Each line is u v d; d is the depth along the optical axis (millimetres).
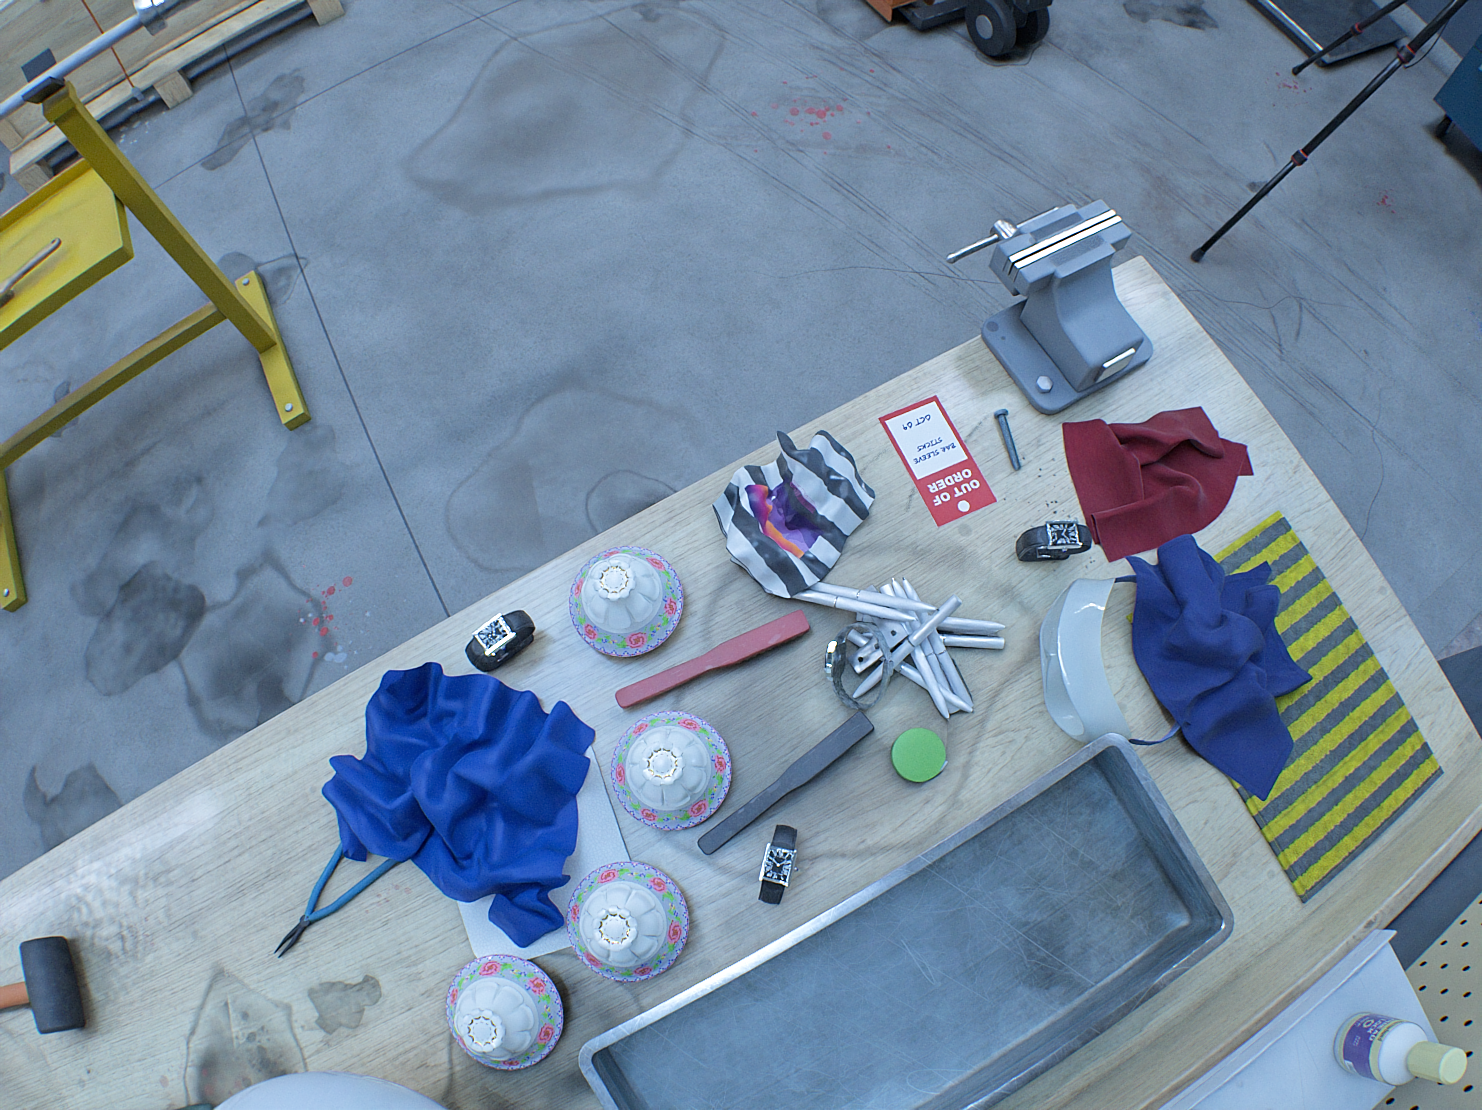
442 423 1930
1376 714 803
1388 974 439
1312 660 823
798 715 827
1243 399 918
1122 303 956
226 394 1976
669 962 734
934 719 823
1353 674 817
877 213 2077
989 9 2112
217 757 822
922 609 793
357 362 1987
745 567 849
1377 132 2197
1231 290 2006
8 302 1351
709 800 772
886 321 1982
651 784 738
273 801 808
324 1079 573
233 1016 743
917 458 901
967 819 794
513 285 2036
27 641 1796
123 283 2103
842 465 866
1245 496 883
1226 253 2041
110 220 1393
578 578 843
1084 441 899
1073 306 858
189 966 757
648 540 881
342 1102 546
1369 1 2317
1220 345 1957
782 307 1998
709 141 2159
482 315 2013
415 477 1892
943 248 2043
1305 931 724
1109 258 839
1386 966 441
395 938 769
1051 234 838
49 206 1420
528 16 2344
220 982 753
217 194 2181
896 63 2243
